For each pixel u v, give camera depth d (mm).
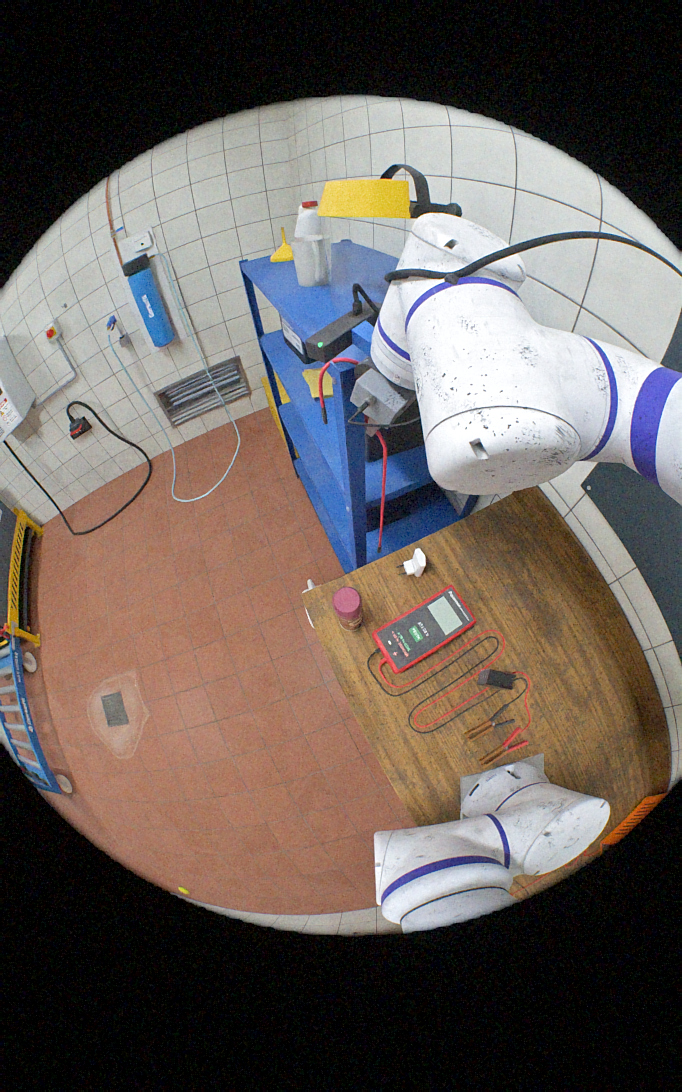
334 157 610
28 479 1505
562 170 149
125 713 1195
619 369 140
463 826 259
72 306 938
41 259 463
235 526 1786
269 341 1097
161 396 1782
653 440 123
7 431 973
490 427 139
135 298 1095
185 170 632
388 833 275
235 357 1844
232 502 1874
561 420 133
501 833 220
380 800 1025
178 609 1530
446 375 159
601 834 235
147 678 1320
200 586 1599
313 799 1034
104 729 1118
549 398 134
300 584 1596
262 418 2252
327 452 773
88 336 1161
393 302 230
